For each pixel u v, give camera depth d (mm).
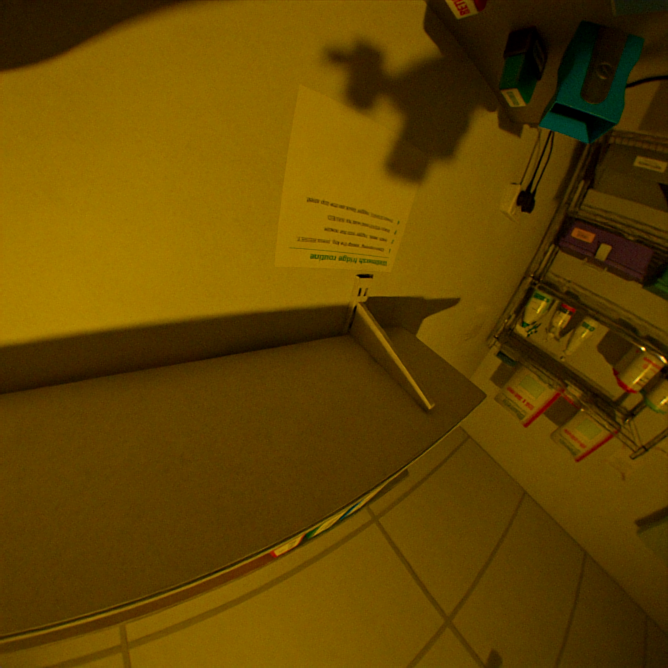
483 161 320
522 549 827
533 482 1116
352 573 720
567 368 938
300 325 327
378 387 282
